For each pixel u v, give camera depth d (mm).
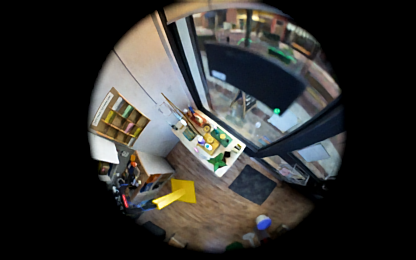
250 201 1258
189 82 979
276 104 287
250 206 1204
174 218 1092
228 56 262
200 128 1412
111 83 313
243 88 355
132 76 472
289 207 969
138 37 268
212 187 1460
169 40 442
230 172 1561
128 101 571
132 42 259
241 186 1421
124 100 516
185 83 998
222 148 1270
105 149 355
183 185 1476
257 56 195
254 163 1585
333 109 142
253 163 1587
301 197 994
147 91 733
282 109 279
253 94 341
